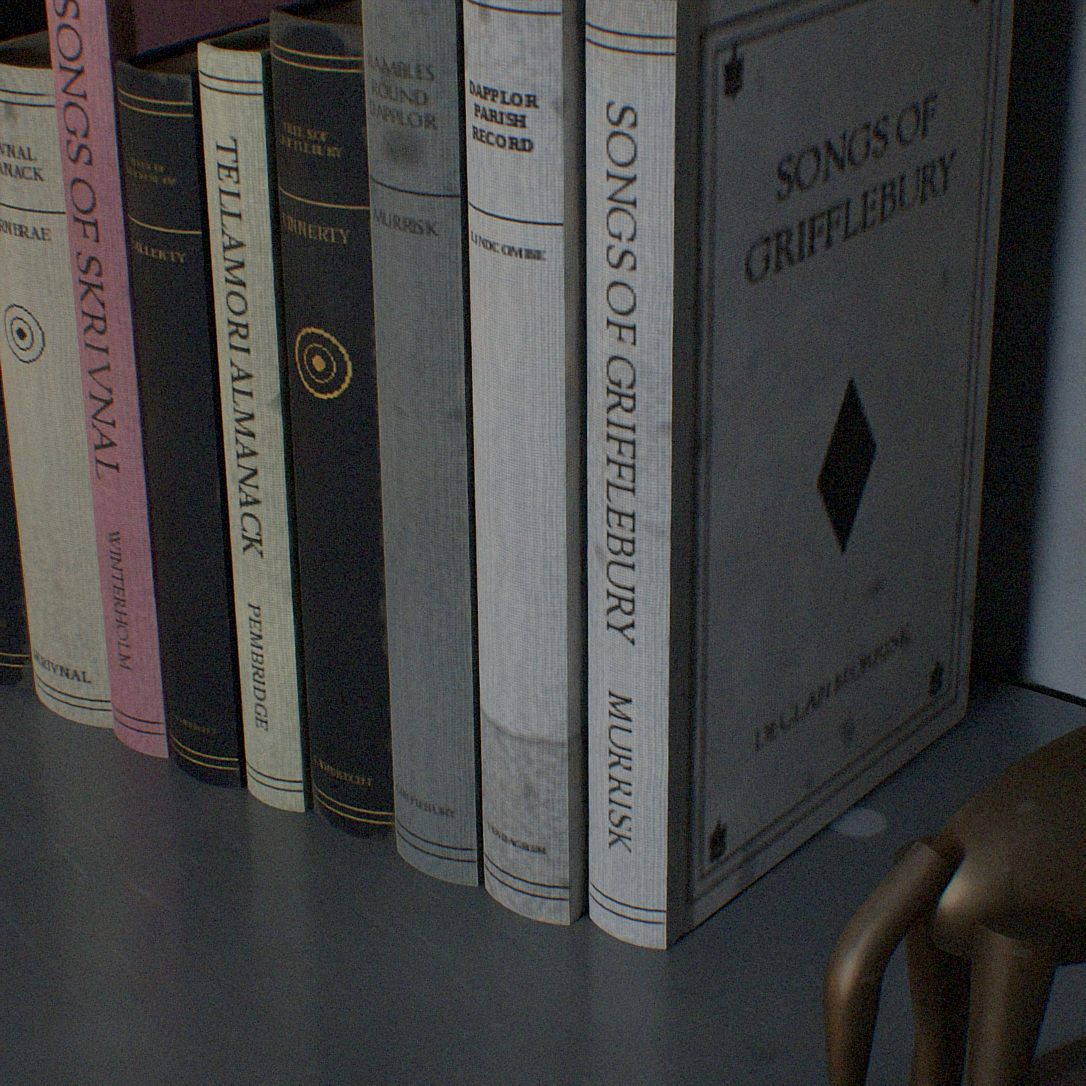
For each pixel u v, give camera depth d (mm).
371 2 547
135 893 627
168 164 602
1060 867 466
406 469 587
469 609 595
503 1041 570
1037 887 465
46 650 702
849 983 460
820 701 632
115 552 665
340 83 564
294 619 637
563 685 584
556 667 582
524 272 545
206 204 606
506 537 574
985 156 629
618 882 598
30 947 606
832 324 590
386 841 645
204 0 627
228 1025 577
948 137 612
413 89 546
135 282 627
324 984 591
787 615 607
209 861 640
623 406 548
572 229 541
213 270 610
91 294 636
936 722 689
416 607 600
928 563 661
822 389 593
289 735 651
